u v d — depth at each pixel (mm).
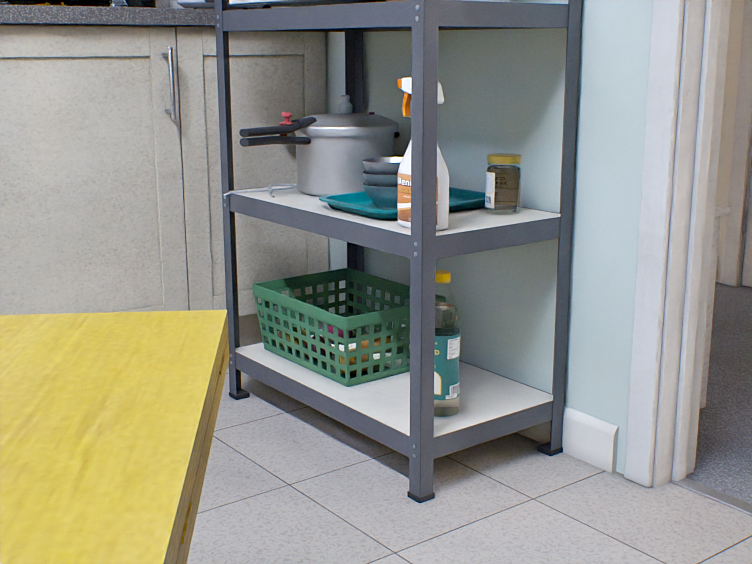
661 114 1736
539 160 2004
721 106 1789
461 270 2245
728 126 3381
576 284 1972
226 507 1811
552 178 1983
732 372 2544
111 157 2242
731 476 1934
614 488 1883
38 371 995
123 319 1182
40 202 2162
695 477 1930
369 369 2112
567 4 1822
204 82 2348
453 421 1898
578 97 1900
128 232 2300
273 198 2160
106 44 2181
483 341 2220
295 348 2229
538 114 1989
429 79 1654
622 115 1822
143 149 2285
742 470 1961
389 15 1696
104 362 1022
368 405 1984
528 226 1868
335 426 2193
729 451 2052
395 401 2006
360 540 1689
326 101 2577
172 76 2245
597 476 1936
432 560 1623
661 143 1745
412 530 1723
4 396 924
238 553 1647
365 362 2099
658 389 1843
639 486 1891
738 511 1789
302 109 2528
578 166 1924
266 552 1650
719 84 1773
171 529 670
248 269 2518
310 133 2143
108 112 2218
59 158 2170
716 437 2125
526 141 2026
